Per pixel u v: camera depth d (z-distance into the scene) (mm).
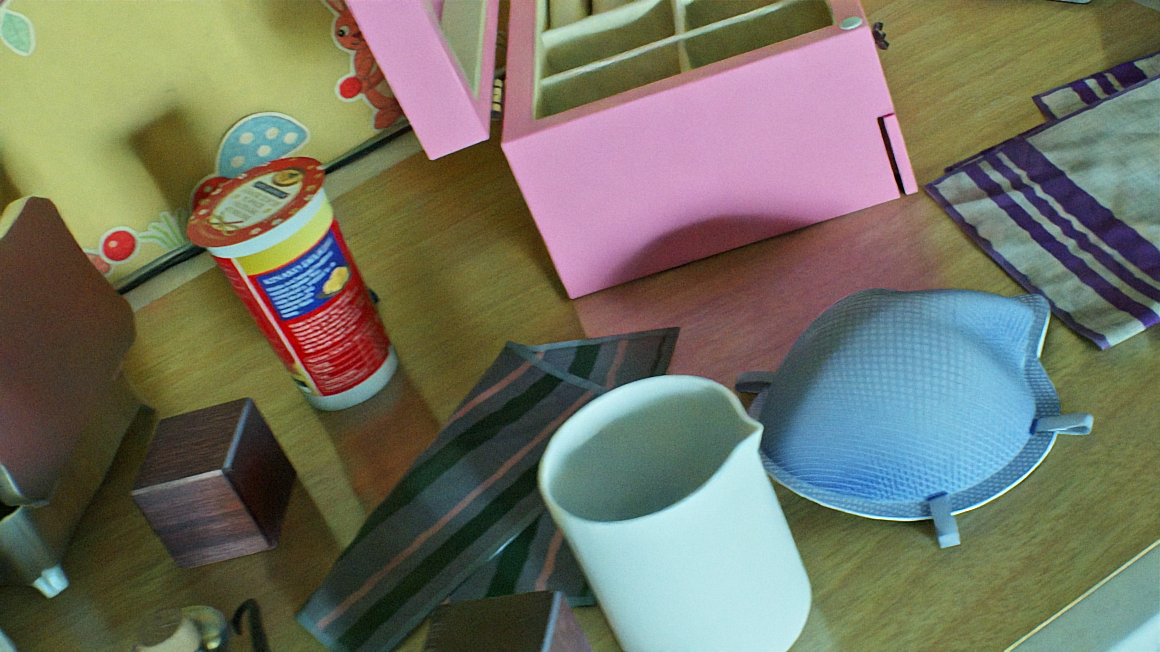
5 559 746
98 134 962
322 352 789
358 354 799
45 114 943
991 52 892
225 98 991
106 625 731
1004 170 793
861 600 606
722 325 770
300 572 720
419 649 657
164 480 718
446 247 906
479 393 771
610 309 809
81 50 940
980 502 623
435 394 797
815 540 639
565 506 590
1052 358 680
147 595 740
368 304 804
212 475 712
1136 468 615
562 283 841
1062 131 802
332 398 806
